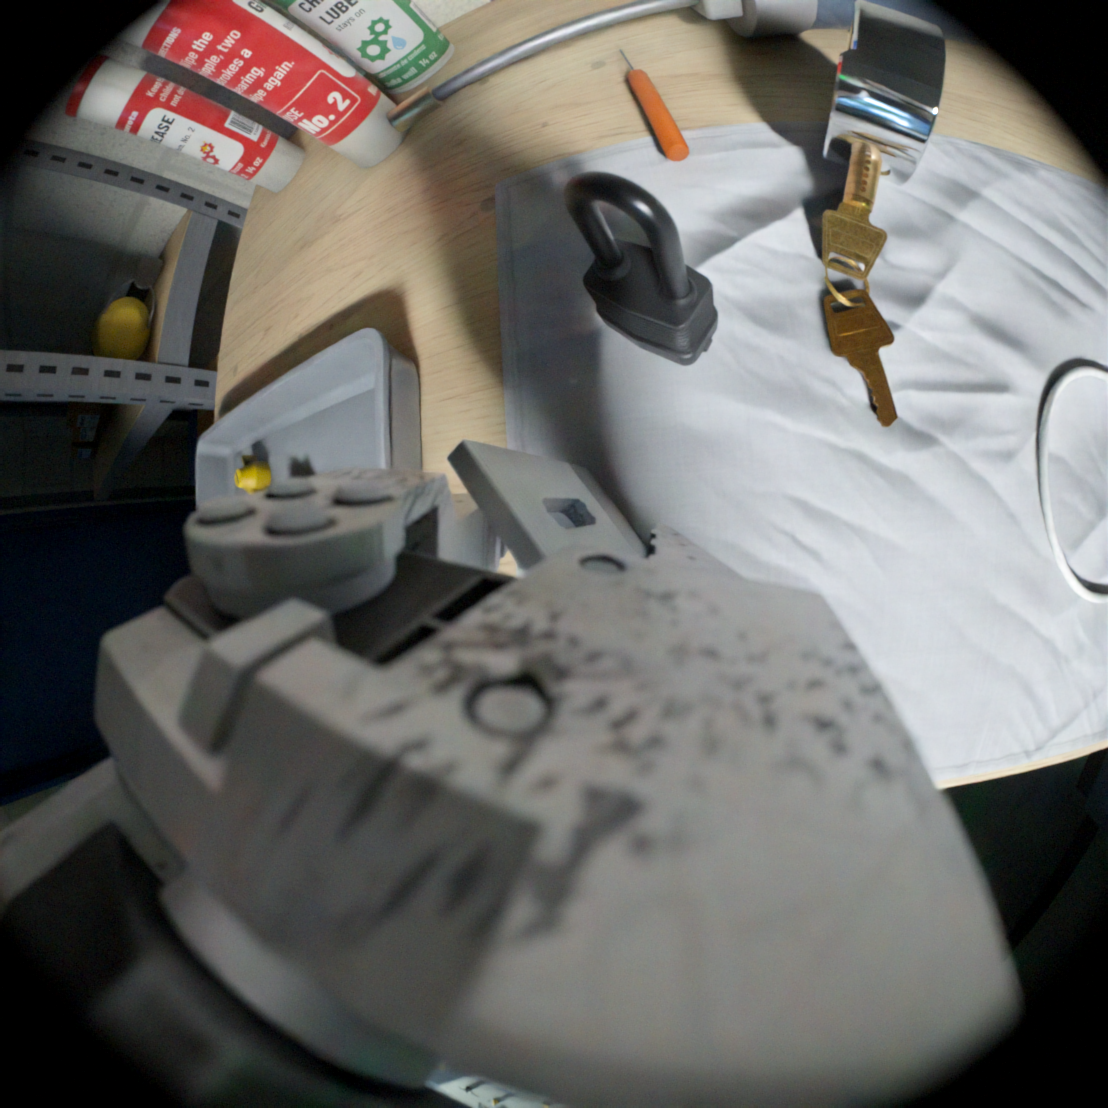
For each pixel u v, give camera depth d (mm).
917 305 88
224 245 369
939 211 72
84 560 877
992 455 84
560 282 143
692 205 117
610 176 56
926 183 70
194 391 320
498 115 141
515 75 132
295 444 220
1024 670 81
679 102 106
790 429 118
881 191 82
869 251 86
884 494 107
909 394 97
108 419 461
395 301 180
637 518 144
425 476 52
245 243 257
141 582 1120
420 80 154
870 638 113
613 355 140
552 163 135
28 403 424
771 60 79
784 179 98
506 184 146
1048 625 75
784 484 122
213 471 250
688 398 131
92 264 242
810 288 106
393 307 180
